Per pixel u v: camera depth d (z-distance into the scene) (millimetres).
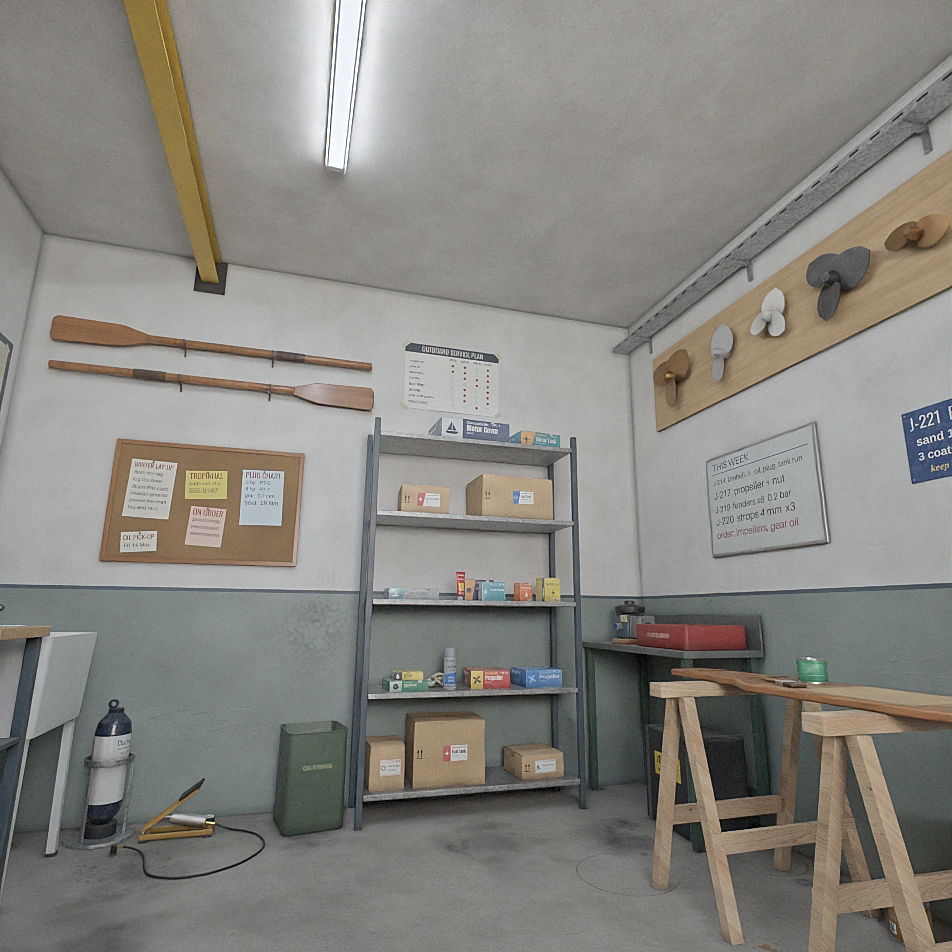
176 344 3182
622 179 2727
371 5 1956
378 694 2819
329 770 2713
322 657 3125
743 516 2906
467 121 2413
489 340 3814
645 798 3176
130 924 1854
